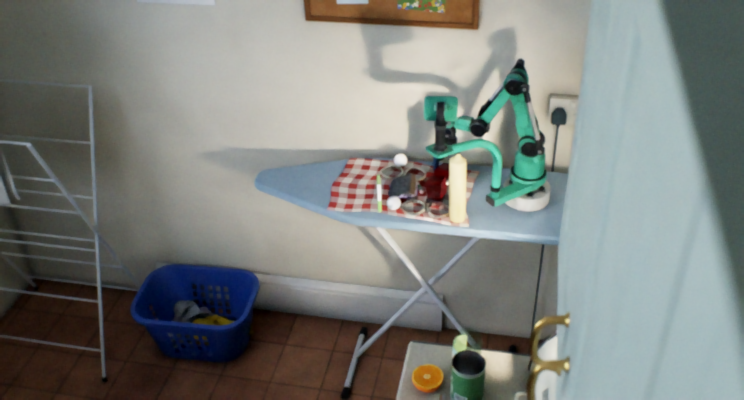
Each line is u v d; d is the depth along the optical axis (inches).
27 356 123.95
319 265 123.40
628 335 21.36
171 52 105.94
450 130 95.26
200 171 117.17
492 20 93.88
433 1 93.57
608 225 27.05
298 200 98.18
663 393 15.15
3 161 98.77
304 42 100.90
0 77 114.55
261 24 100.65
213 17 101.48
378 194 93.69
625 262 22.23
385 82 101.88
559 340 44.50
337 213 95.51
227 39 102.97
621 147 25.48
